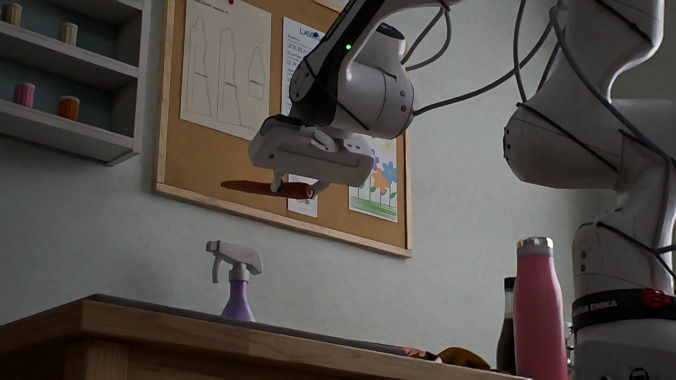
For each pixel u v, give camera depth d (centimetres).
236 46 195.7
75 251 164.7
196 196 180.9
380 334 205.0
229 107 191.0
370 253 208.4
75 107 163.9
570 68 125.7
